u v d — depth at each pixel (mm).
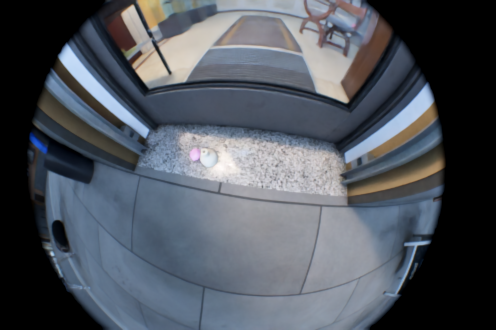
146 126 528
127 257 382
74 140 168
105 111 281
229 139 508
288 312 269
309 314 240
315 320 209
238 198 441
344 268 302
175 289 339
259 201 432
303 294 297
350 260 309
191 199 452
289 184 440
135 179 494
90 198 490
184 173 482
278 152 477
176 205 449
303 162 458
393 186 164
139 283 336
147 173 497
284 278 337
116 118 346
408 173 107
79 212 465
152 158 516
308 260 349
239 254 383
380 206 351
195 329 244
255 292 328
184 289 341
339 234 360
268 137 498
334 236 361
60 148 227
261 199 434
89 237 404
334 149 461
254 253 381
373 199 246
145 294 315
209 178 469
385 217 324
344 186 413
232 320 277
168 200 456
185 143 520
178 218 434
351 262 303
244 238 400
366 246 309
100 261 353
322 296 272
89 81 153
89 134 232
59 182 649
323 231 375
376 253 274
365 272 254
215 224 420
